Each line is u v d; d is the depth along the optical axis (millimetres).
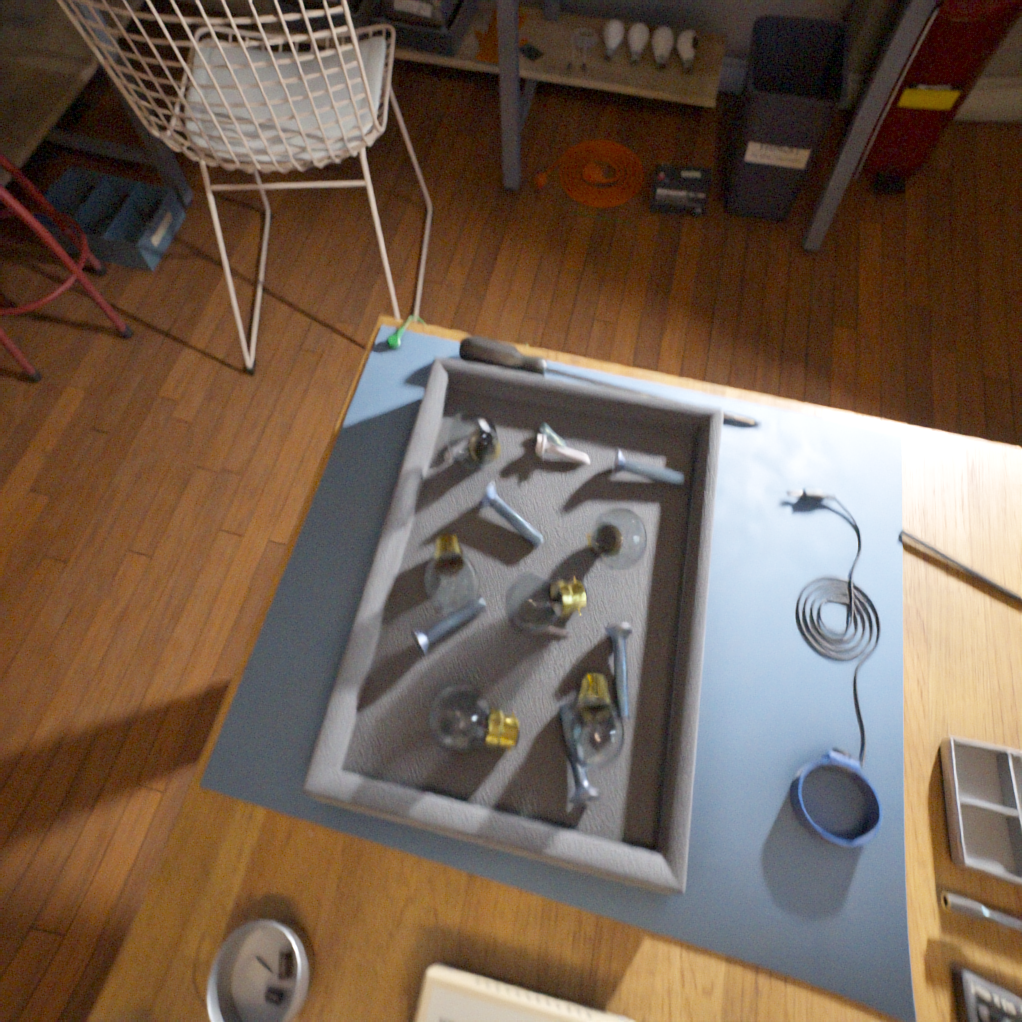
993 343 1675
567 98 2101
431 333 749
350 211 1916
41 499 1552
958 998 486
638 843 501
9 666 1391
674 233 1853
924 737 560
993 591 611
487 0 2074
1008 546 629
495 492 608
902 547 631
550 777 521
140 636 1411
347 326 1744
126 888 1217
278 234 1885
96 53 1135
